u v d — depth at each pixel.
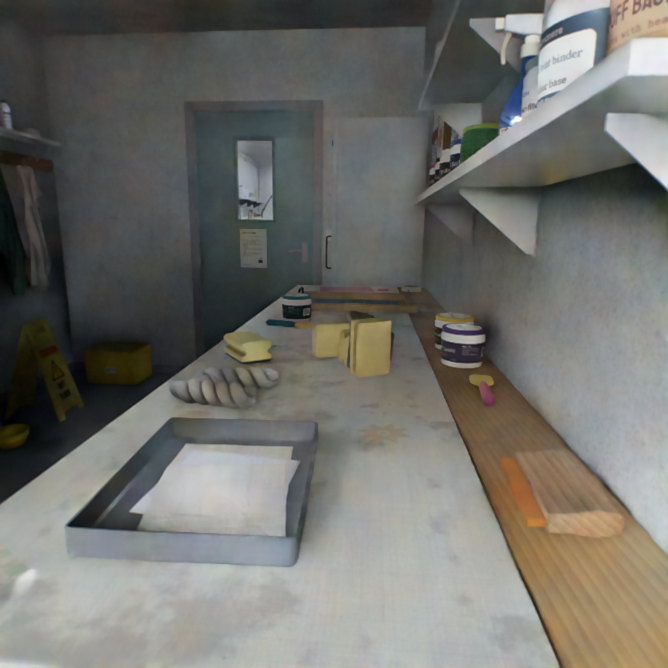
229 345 1.309
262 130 3.610
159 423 0.846
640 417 0.585
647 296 0.578
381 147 2.886
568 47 0.467
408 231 2.973
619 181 0.652
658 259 0.558
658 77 0.273
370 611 0.435
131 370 3.731
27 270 3.546
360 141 2.889
